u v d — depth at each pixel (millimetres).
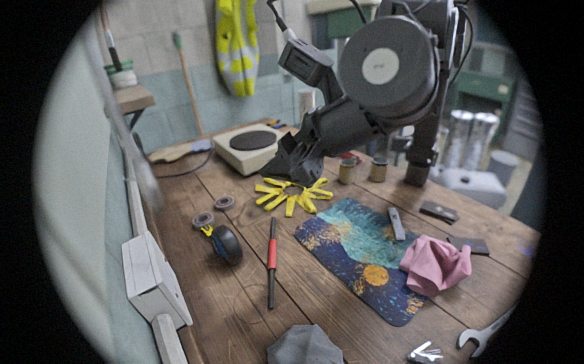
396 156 2359
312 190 615
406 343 297
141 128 1187
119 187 372
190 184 718
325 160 786
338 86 227
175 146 948
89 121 230
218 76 1327
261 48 1412
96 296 95
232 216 570
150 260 220
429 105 169
